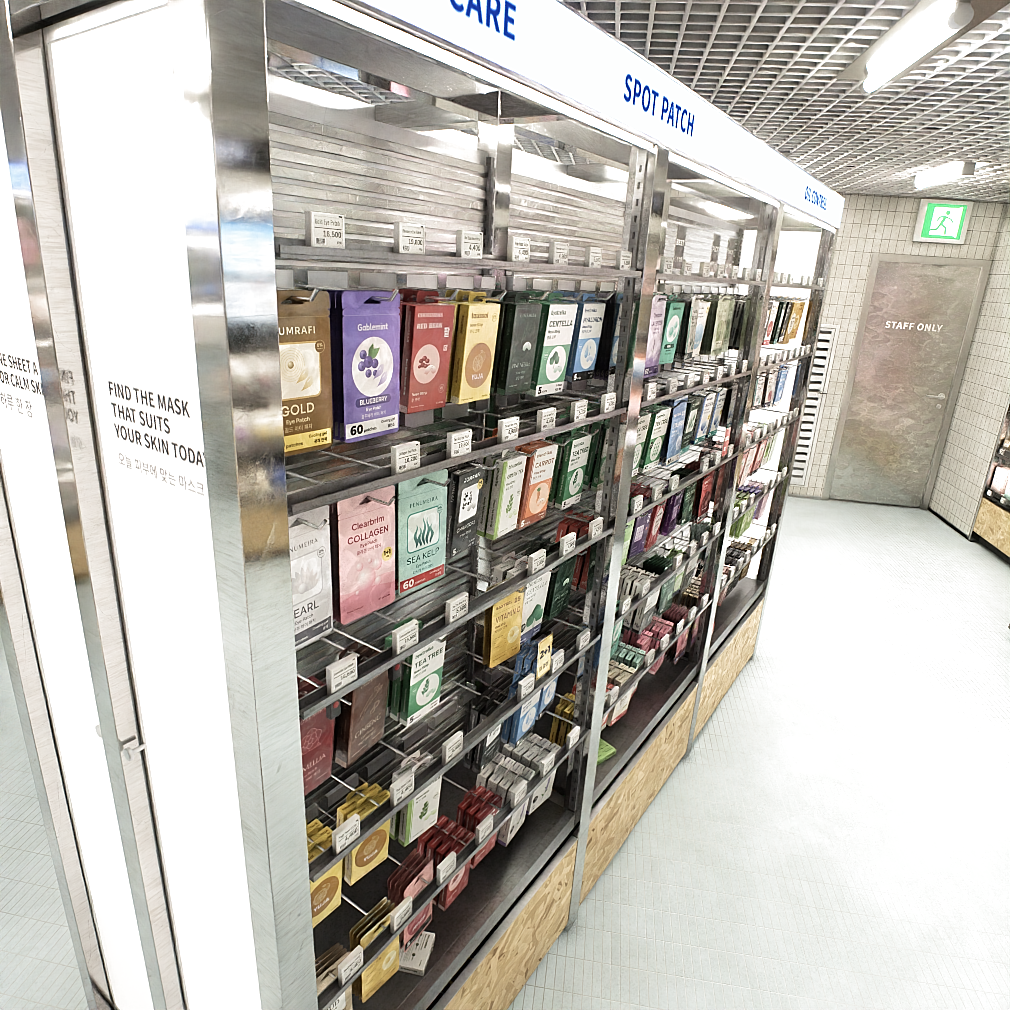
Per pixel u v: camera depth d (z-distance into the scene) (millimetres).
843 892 2099
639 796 2215
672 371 2433
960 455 5482
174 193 684
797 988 1798
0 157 885
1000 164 3776
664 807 2412
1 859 2036
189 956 1194
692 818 2368
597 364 1541
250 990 1071
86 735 1218
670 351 1739
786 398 2995
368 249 767
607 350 1515
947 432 5712
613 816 2023
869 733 2875
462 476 1115
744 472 2663
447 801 1798
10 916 1861
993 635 3771
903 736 2865
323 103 1497
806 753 2731
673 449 1894
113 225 764
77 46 723
